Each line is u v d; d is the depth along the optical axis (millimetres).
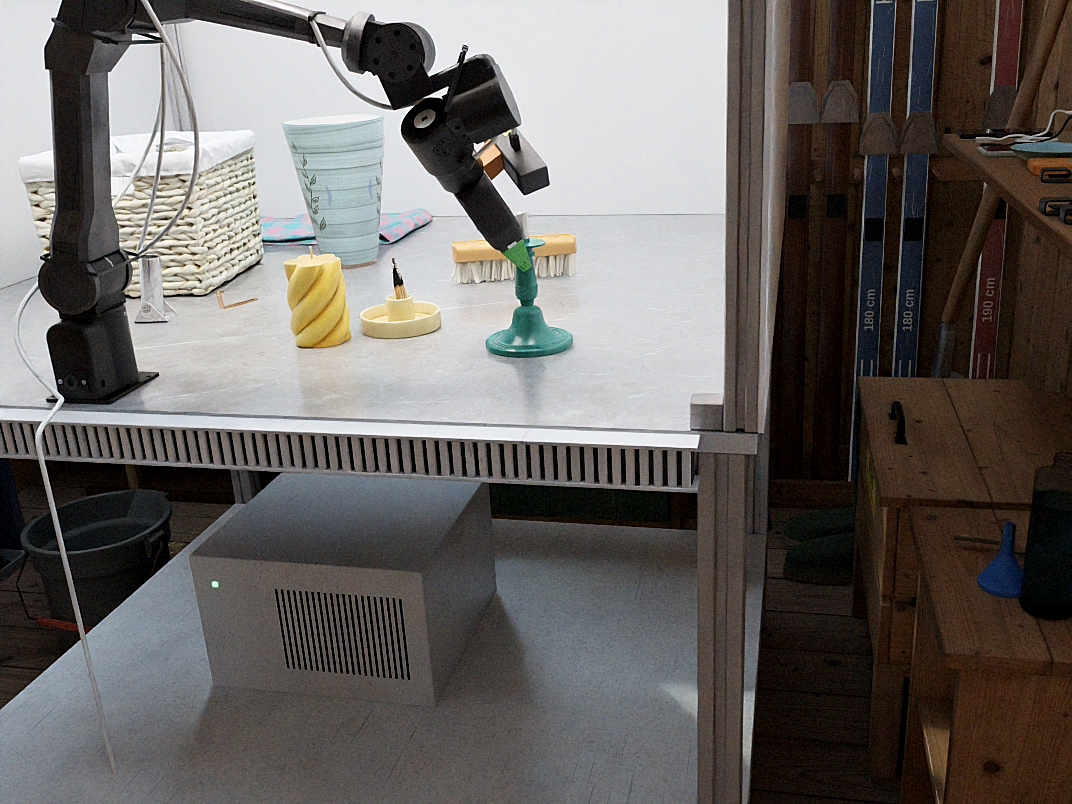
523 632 1792
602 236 1795
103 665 1762
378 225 1668
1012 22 2354
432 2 1920
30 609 2414
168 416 1063
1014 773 1228
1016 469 1634
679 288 1434
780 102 1170
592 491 2532
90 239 1069
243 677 1672
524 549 2072
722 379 1074
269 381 1143
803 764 1791
